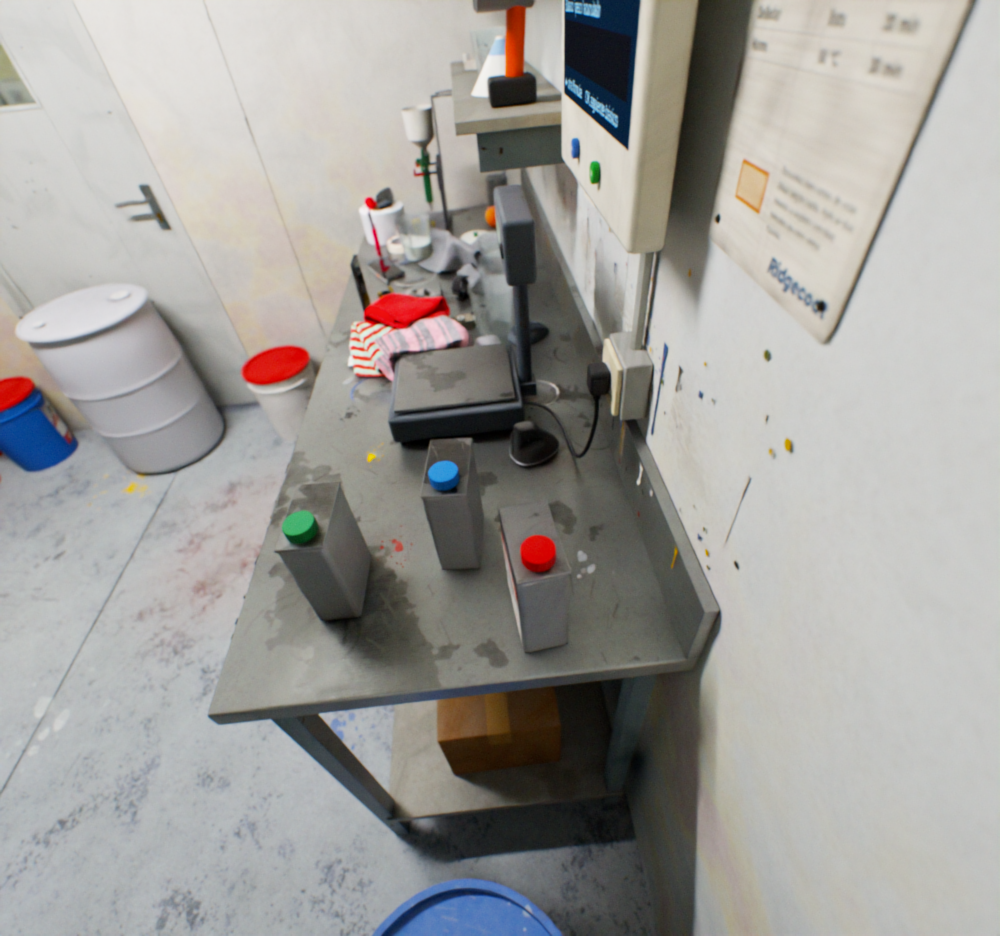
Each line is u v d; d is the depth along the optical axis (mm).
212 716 642
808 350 357
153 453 2258
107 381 2001
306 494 670
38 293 2236
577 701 1301
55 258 2142
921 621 284
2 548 2108
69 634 1782
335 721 1492
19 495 2342
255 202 2004
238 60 1705
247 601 759
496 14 1679
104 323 1905
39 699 1617
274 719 723
